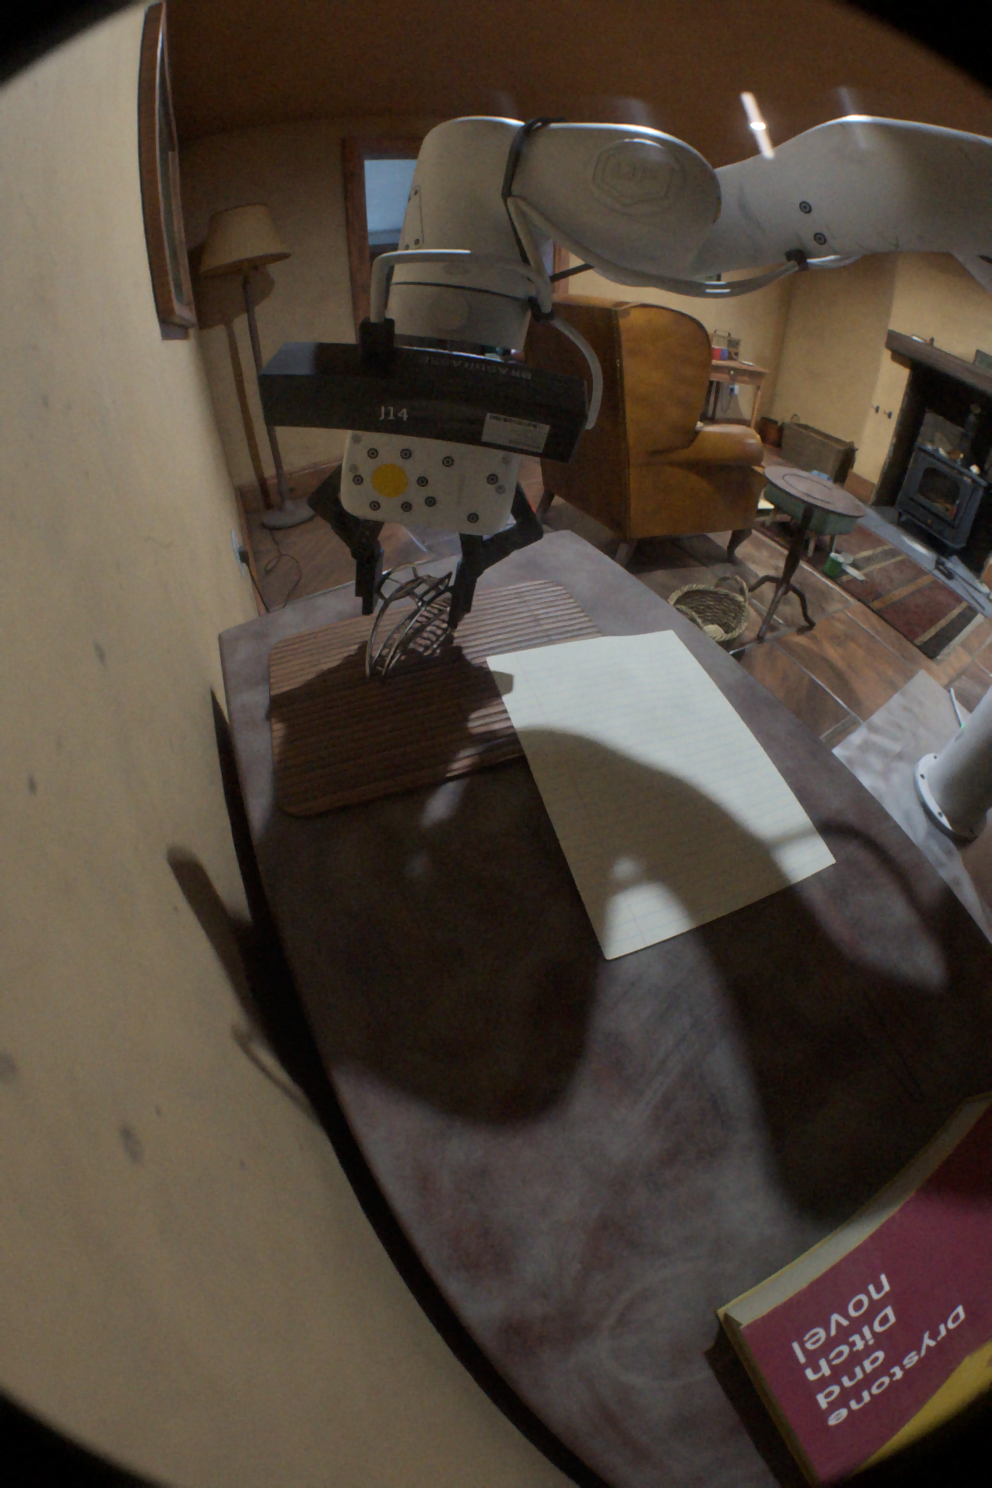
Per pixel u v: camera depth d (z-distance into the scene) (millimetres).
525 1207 142
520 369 159
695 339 1157
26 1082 50
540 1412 68
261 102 672
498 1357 92
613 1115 167
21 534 111
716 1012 194
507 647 351
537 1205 142
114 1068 81
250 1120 131
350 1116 167
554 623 369
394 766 284
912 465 2285
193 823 232
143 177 253
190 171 935
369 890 238
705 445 1468
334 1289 93
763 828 255
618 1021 195
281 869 244
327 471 2511
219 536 850
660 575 1915
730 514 1755
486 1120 168
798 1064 171
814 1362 53
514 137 105
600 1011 198
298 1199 122
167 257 379
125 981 107
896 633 1737
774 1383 51
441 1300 151
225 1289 56
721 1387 65
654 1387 72
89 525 179
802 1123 152
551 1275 120
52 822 102
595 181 112
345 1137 210
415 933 224
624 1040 189
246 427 2118
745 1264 111
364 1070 181
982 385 1494
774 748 294
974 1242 64
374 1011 199
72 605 150
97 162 109
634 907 229
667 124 1037
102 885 118
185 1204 70
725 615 1634
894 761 486
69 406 155
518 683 326
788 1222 121
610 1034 191
